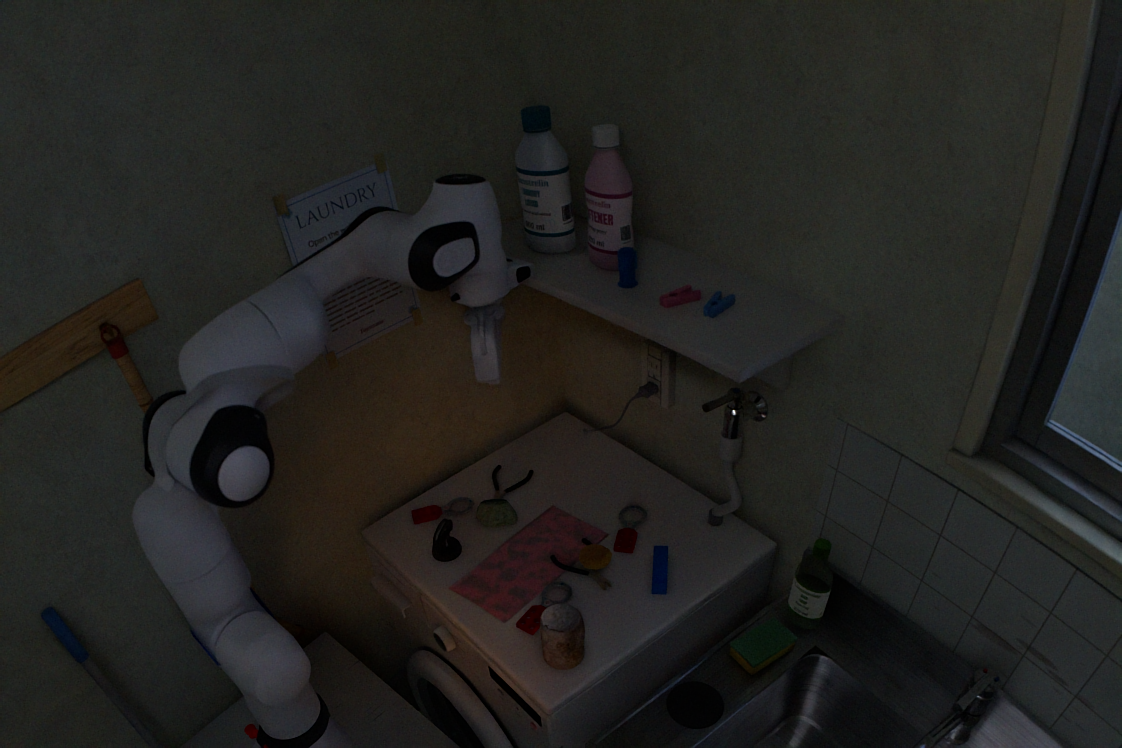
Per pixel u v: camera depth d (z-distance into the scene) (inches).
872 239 31.13
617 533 53.23
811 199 32.38
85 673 54.37
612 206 37.72
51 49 26.69
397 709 56.28
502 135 43.38
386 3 33.28
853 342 36.43
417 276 34.88
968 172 24.58
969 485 35.60
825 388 40.24
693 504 53.98
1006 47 19.13
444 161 42.82
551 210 41.16
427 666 61.27
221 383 31.15
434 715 71.75
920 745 37.82
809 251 34.78
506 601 51.94
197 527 35.33
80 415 41.60
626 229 38.99
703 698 48.13
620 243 39.60
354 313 47.46
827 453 43.35
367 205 42.37
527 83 41.29
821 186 31.34
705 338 35.95
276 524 56.00
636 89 35.71
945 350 31.84
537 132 37.51
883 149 27.15
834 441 41.99
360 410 53.34
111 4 26.54
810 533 49.11
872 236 31.01
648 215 42.33
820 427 42.51
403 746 54.45
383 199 42.62
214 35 30.36
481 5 35.79
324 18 32.42
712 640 54.57
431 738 54.37
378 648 72.37
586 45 35.77
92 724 57.87
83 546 47.60
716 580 49.79
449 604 52.94
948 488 36.74
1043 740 39.68
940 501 37.76
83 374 40.01
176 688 60.82
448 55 37.46
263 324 31.24
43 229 33.05
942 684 45.20
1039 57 18.37
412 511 58.43
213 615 39.35
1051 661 36.71
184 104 32.37
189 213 36.98
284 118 35.77
